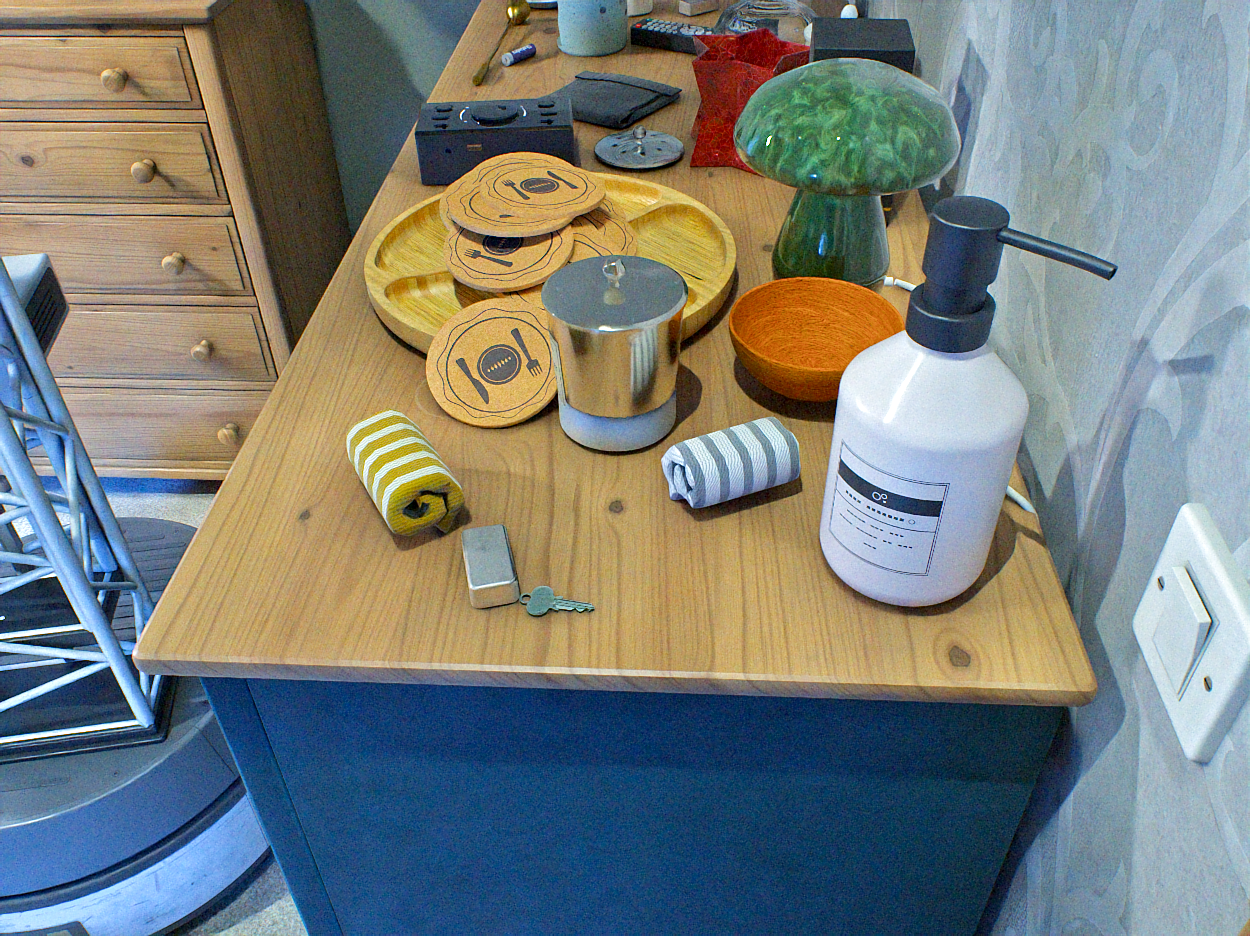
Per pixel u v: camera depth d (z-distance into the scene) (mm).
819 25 892
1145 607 522
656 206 912
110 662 1204
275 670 570
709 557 623
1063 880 647
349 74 1955
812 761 628
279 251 1764
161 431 1957
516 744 634
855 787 643
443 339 747
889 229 939
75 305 1793
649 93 1176
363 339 813
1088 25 638
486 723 623
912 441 508
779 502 660
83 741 1275
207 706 1328
